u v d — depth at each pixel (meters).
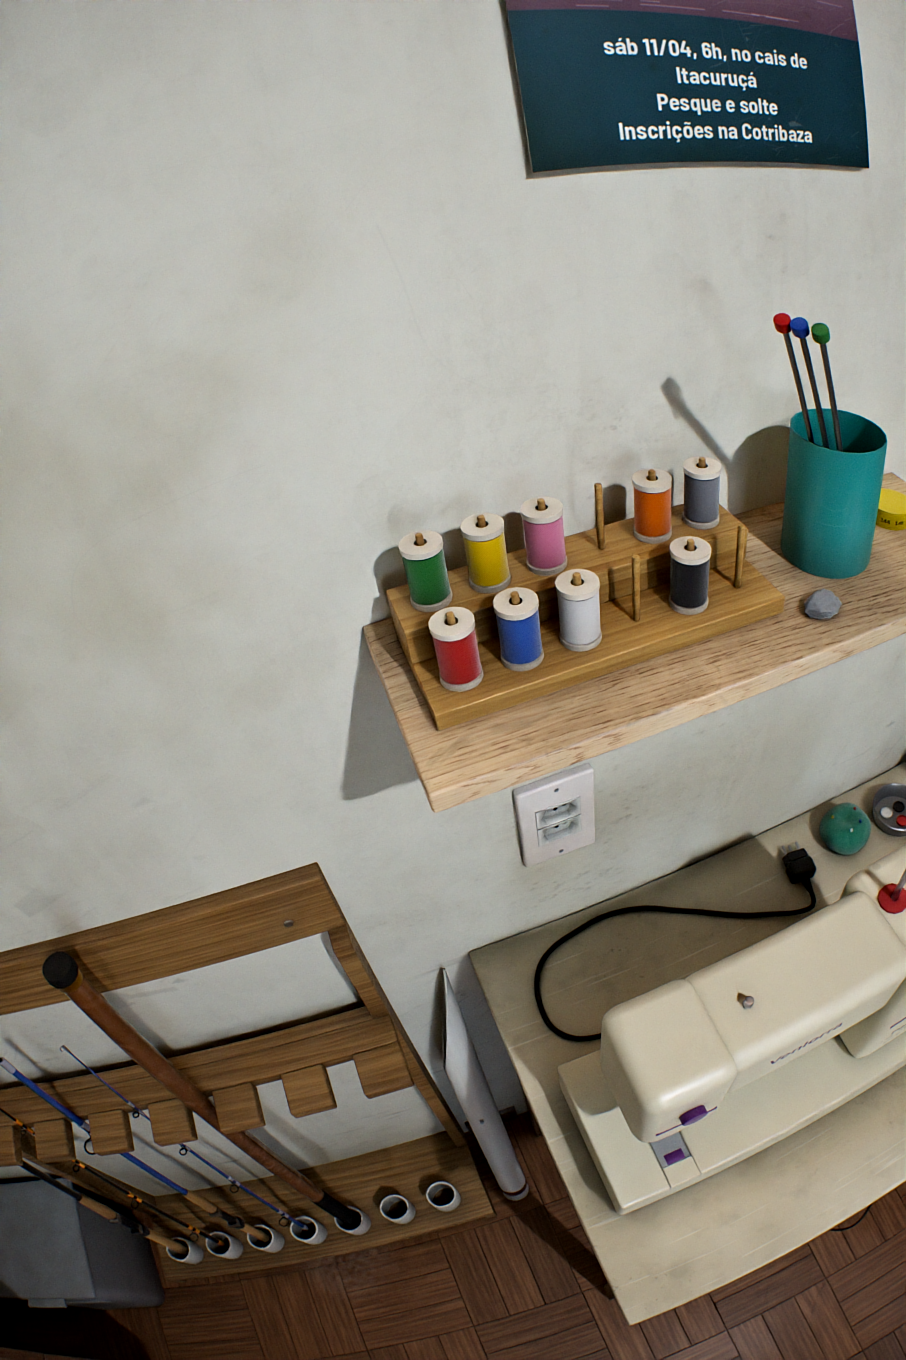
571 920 0.915
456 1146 1.321
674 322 0.496
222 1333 1.066
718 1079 0.498
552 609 0.524
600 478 0.561
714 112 0.390
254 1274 1.176
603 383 0.512
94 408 0.414
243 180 0.360
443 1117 1.170
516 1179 1.211
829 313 0.522
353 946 0.762
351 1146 1.277
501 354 0.478
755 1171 0.646
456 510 0.542
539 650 0.495
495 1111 1.077
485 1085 1.032
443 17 0.323
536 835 0.783
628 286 0.470
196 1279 1.162
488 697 0.485
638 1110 0.514
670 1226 0.621
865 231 0.480
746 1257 0.575
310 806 0.675
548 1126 0.730
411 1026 0.999
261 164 0.357
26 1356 0.630
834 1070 0.649
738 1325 0.980
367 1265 1.189
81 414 0.413
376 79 0.341
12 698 0.513
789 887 0.893
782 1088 0.649
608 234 0.442
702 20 0.343
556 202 0.420
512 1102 1.344
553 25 0.333
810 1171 0.630
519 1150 1.350
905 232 0.487
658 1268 0.587
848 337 0.541
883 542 0.569
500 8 0.325
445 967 0.919
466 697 0.487
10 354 0.373
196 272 0.386
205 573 0.509
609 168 0.412
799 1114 0.624
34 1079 0.848
